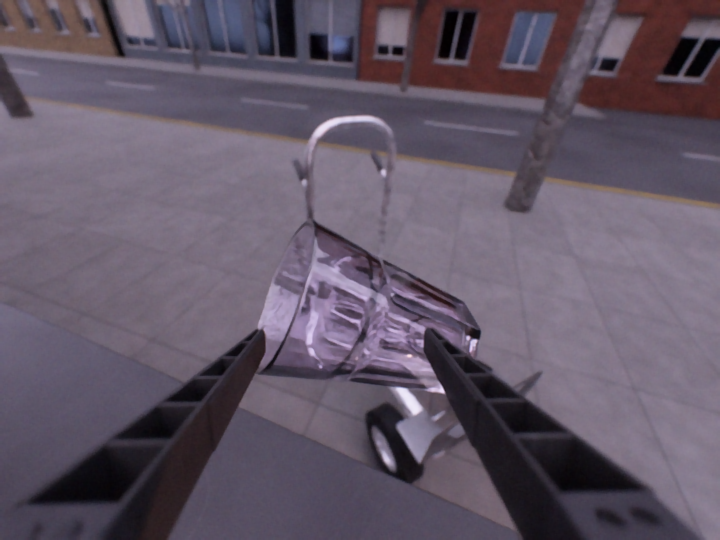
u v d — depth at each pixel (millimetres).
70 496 67
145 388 415
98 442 358
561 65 2297
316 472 345
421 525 312
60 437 360
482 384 110
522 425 95
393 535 304
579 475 77
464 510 324
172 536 295
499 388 105
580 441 76
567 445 78
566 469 80
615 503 59
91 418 379
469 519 318
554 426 83
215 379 106
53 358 445
